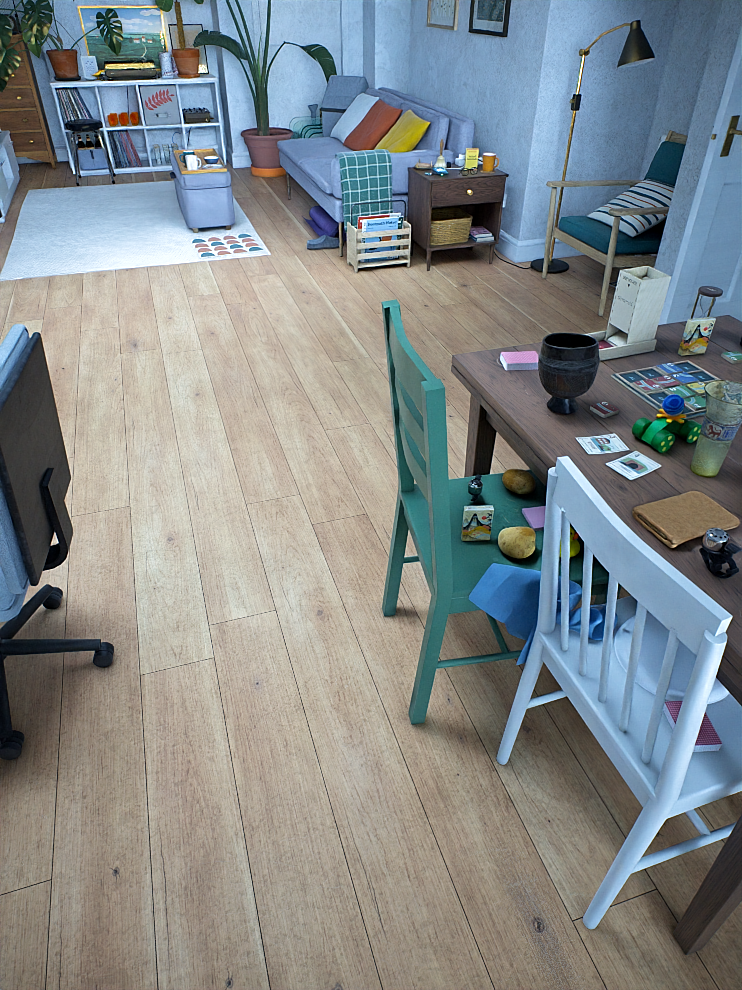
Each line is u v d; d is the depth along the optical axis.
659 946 1.316
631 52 3.458
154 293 4.073
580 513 1.046
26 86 6.314
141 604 2.036
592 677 1.267
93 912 1.364
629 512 1.205
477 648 1.901
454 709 1.742
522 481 1.677
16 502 1.300
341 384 3.153
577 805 1.539
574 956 1.302
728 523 1.154
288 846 1.466
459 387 3.129
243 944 1.318
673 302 3.216
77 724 1.707
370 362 3.336
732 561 1.045
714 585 1.059
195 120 6.549
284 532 2.302
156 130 6.830
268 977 1.275
